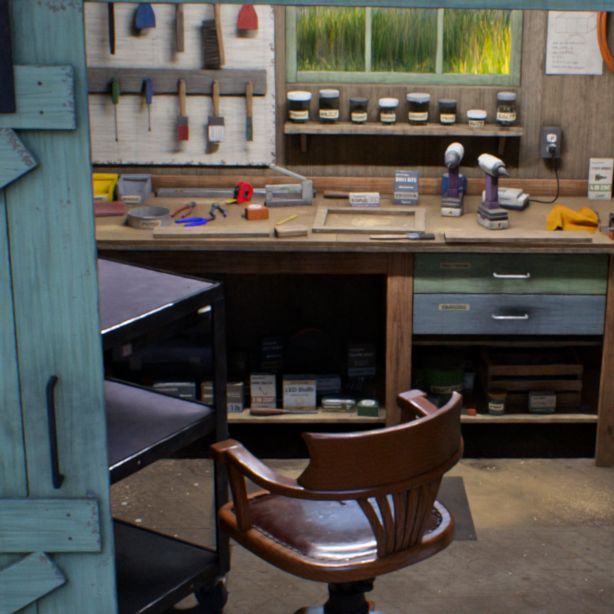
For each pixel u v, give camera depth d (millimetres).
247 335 6129
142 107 5764
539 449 5876
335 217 5621
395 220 5607
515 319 5515
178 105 5772
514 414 5729
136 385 4570
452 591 4827
